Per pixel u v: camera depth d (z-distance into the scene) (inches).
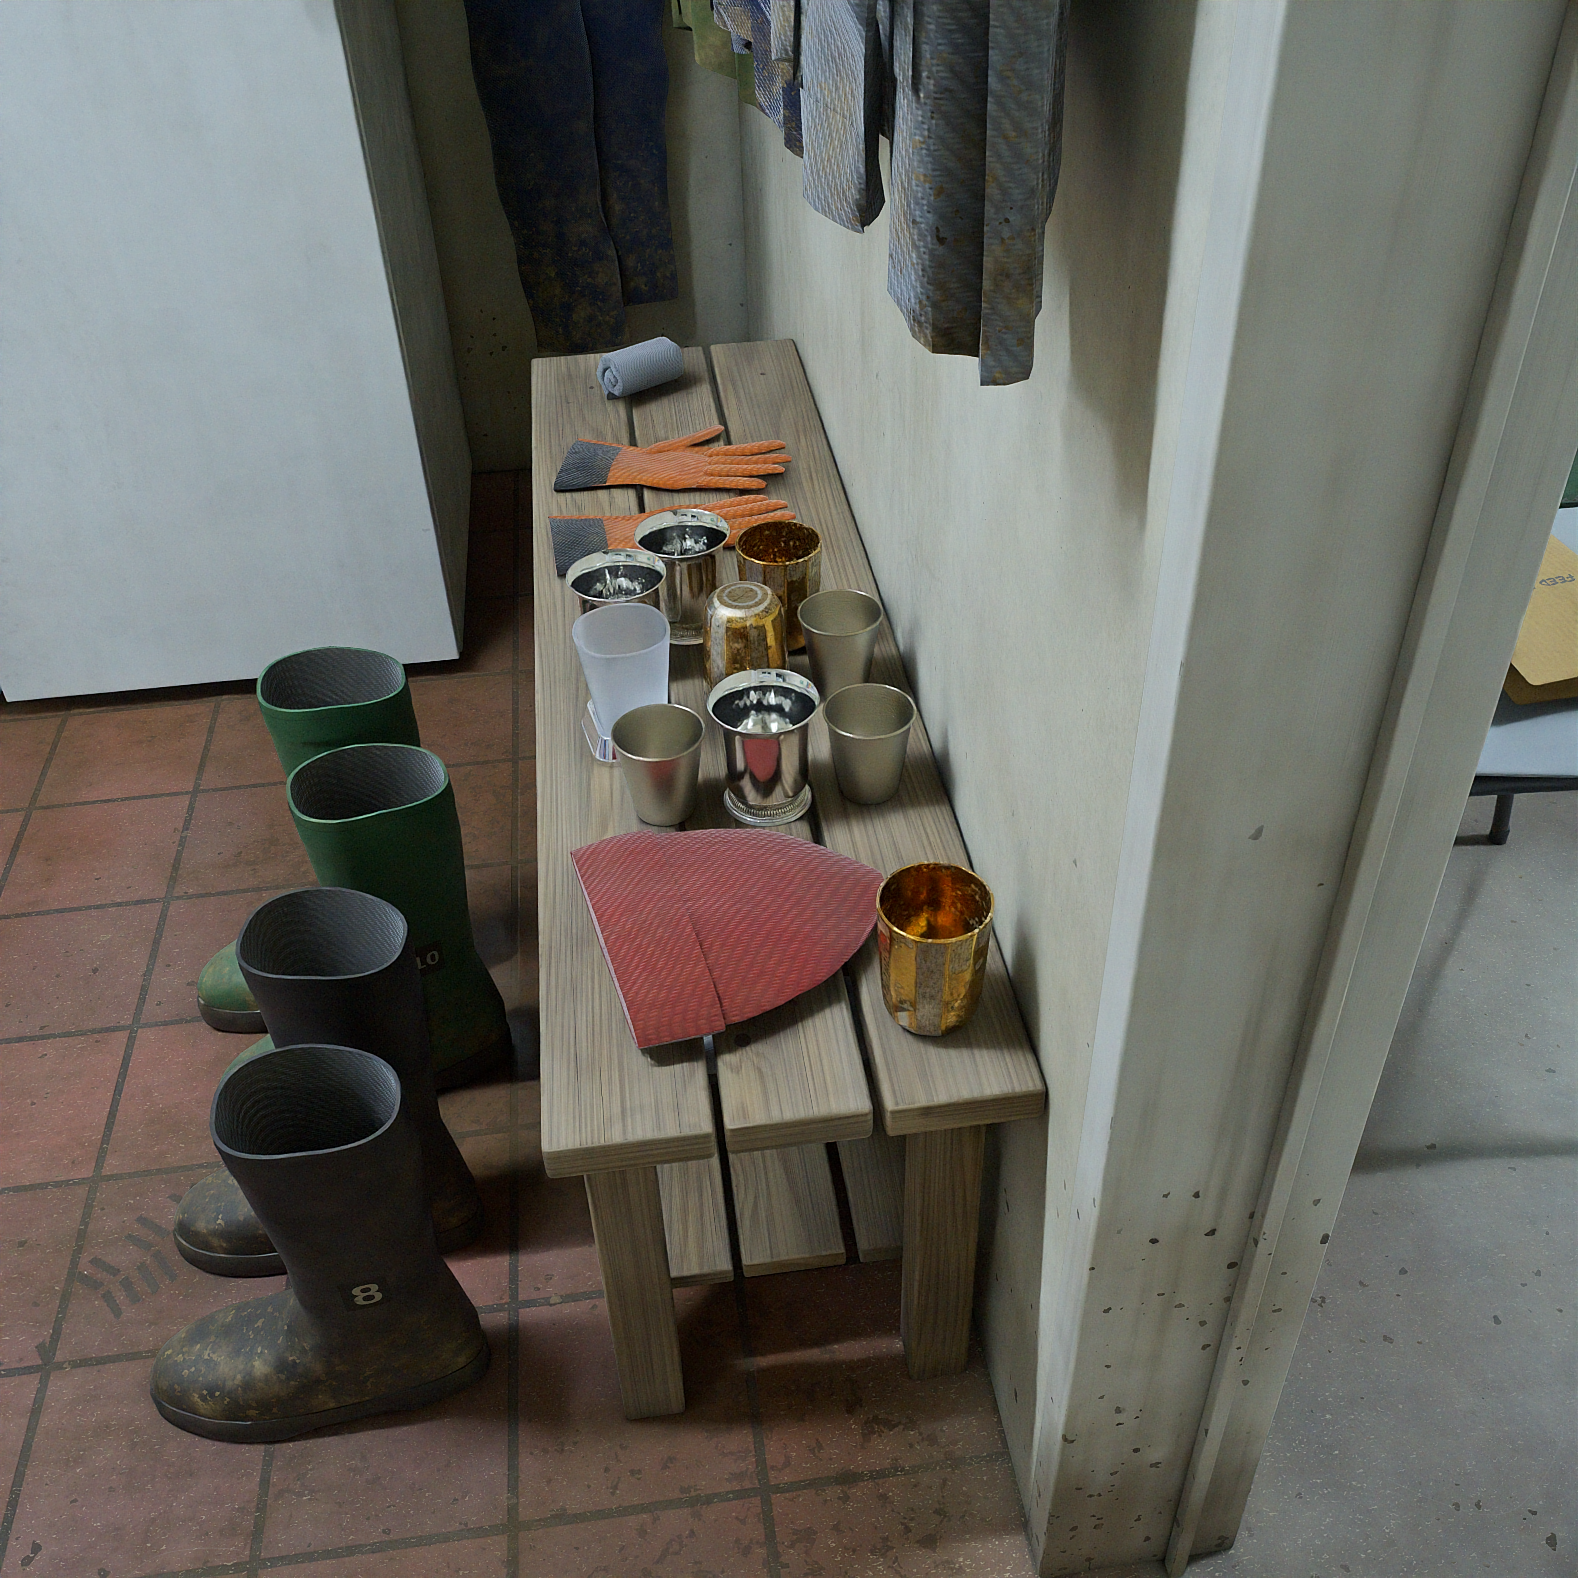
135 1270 56.42
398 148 80.31
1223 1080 33.52
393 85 81.02
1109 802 31.67
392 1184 44.45
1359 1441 50.32
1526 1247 55.74
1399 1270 55.14
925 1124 39.47
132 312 70.72
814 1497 49.33
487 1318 54.55
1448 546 24.99
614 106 87.42
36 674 81.43
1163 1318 39.07
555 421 69.19
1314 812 28.98
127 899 71.85
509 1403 52.06
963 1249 48.00
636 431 68.42
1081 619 32.29
